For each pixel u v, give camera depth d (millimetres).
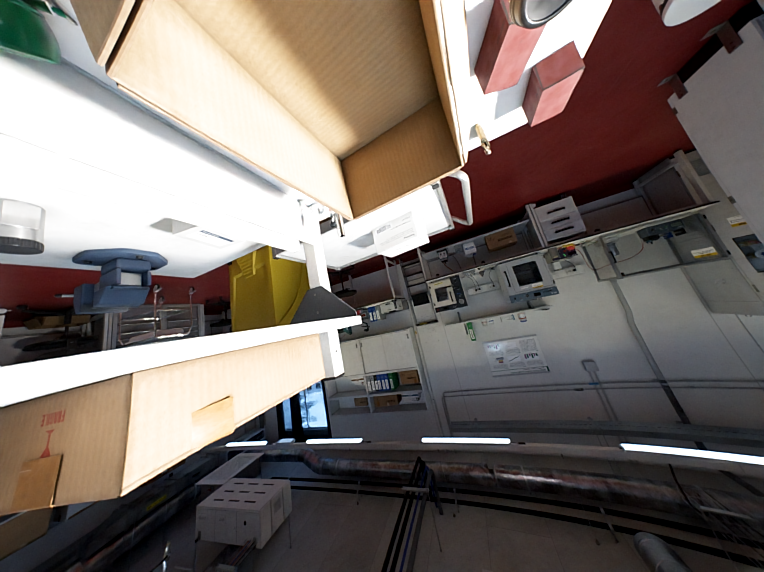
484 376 3840
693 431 2568
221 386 243
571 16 313
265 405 285
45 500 191
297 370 351
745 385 2836
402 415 4333
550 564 2201
